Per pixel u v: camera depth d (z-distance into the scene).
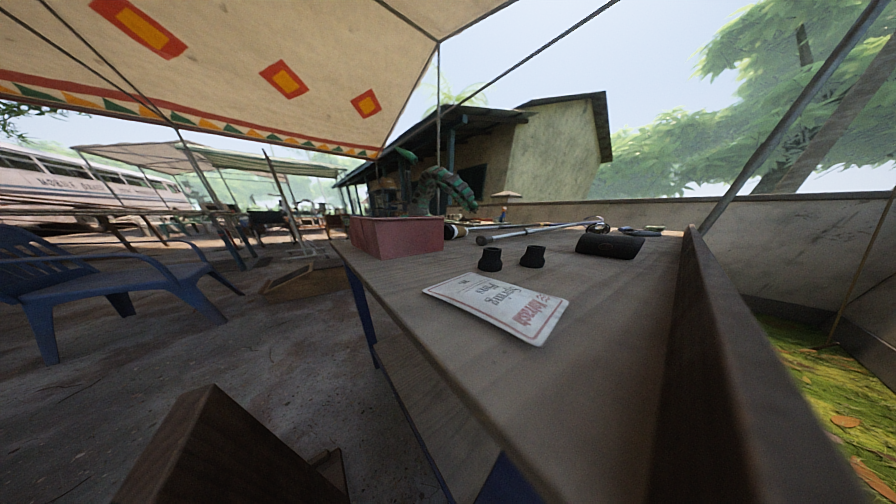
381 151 4.247
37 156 4.347
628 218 1.664
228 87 2.270
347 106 2.784
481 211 2.994
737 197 1.214
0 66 1.813
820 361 0.869
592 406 0.082
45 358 0.787
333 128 3.237
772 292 1.225
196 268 1.120
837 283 1.061
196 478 0.127
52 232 4.965
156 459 0.119
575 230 0.892
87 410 0.626
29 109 4.515
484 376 0.097
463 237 0.611
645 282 0.231
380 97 2.754
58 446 0.531
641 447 0.068
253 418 0.207
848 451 0.539
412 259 0.328
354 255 0.352
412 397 0.519
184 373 0.770
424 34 2.002
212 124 2.877
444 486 0.360
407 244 0.337
